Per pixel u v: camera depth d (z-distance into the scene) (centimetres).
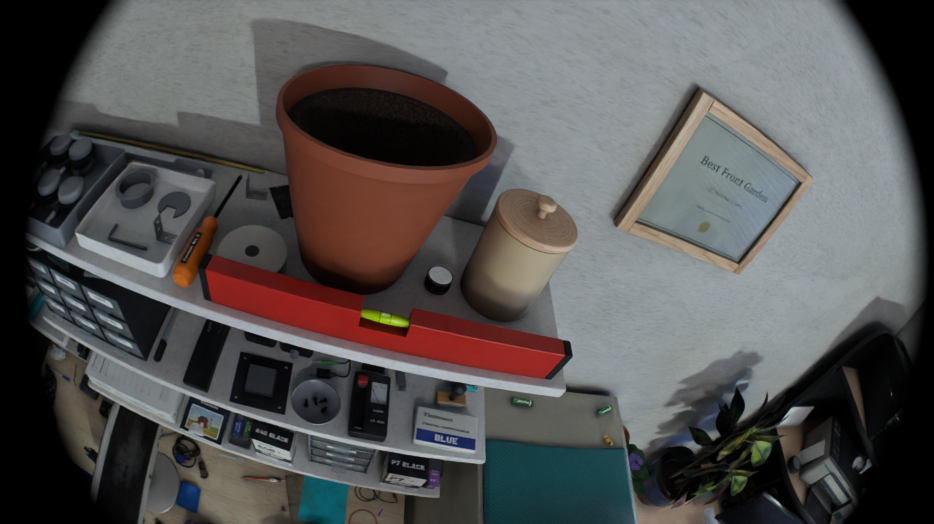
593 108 49.6
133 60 38.3
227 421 73.2
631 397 103.6
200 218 43.5
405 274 50.7
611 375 94.4
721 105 45.5
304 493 103.3
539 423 85.9
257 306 37.6
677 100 47.9
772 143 48.6
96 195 36.3
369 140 46.9
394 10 40.6
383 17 41.1
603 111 49.9
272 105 47.8
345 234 36.7
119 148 41.0
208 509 85.0
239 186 50.4
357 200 33.0
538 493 72.5
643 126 51.1
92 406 82.8
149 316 50.6
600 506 72.1
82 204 33.1
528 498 70.7
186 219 42.5
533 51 44.6
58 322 43.0
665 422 119.0
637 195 56.7
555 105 49.6
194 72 42.4
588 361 89.5
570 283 71.9
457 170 33.0
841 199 57.0
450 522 79.2
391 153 48.1
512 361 43.8
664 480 129.3
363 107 44.3
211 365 55.1
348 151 46.5
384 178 30.4
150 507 73.3
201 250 38.5
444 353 42.6
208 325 59.5
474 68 46.2
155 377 49.5
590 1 39.6
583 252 66.9
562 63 45.5
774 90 44.6
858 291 77.9
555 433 85.3
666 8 39.1
